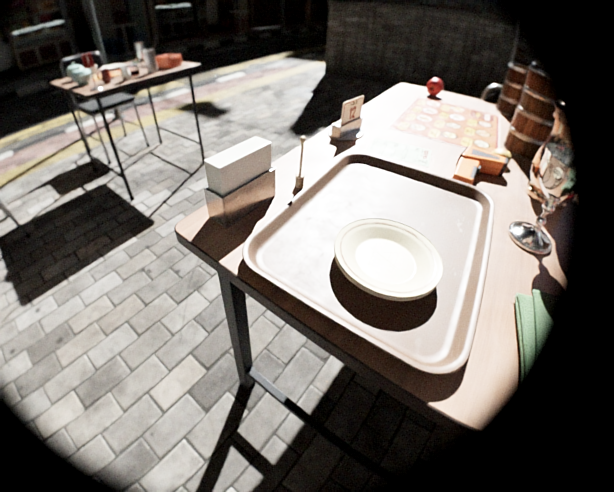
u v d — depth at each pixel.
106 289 1.311
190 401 0.916
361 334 0.306
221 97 3.742
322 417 0.861
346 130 0.759
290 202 0.508
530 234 0.416
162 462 0.760
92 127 3.102
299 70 4.910
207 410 0.895
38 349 1.055
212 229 0.490
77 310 1.216
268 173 0.515
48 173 2.282
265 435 0.827
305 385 0.950
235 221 0.500
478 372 0.274
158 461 0.764
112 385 0.956
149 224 1.690
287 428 0.840
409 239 0.416
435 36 3.340
